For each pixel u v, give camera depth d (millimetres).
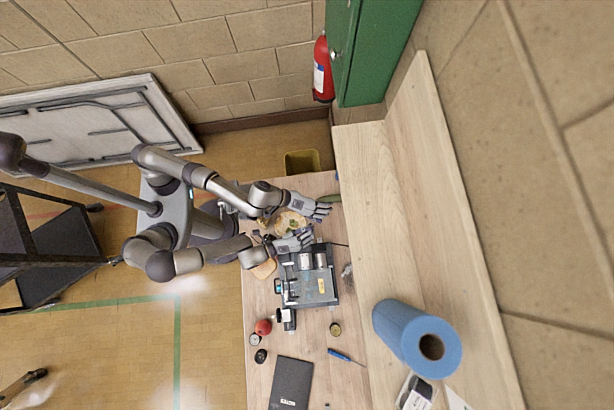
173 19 1238
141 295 1958
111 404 1794
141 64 1474
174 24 1266
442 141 475
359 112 1156
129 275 2004
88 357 1883
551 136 289
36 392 1857
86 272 1833
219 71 1584
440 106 492
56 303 1937
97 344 1900
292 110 2044
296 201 856
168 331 1877
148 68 1507
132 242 921
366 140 759
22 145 598
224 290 1912
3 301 2045
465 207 443
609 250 246
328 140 2128
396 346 448
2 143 552
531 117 310
